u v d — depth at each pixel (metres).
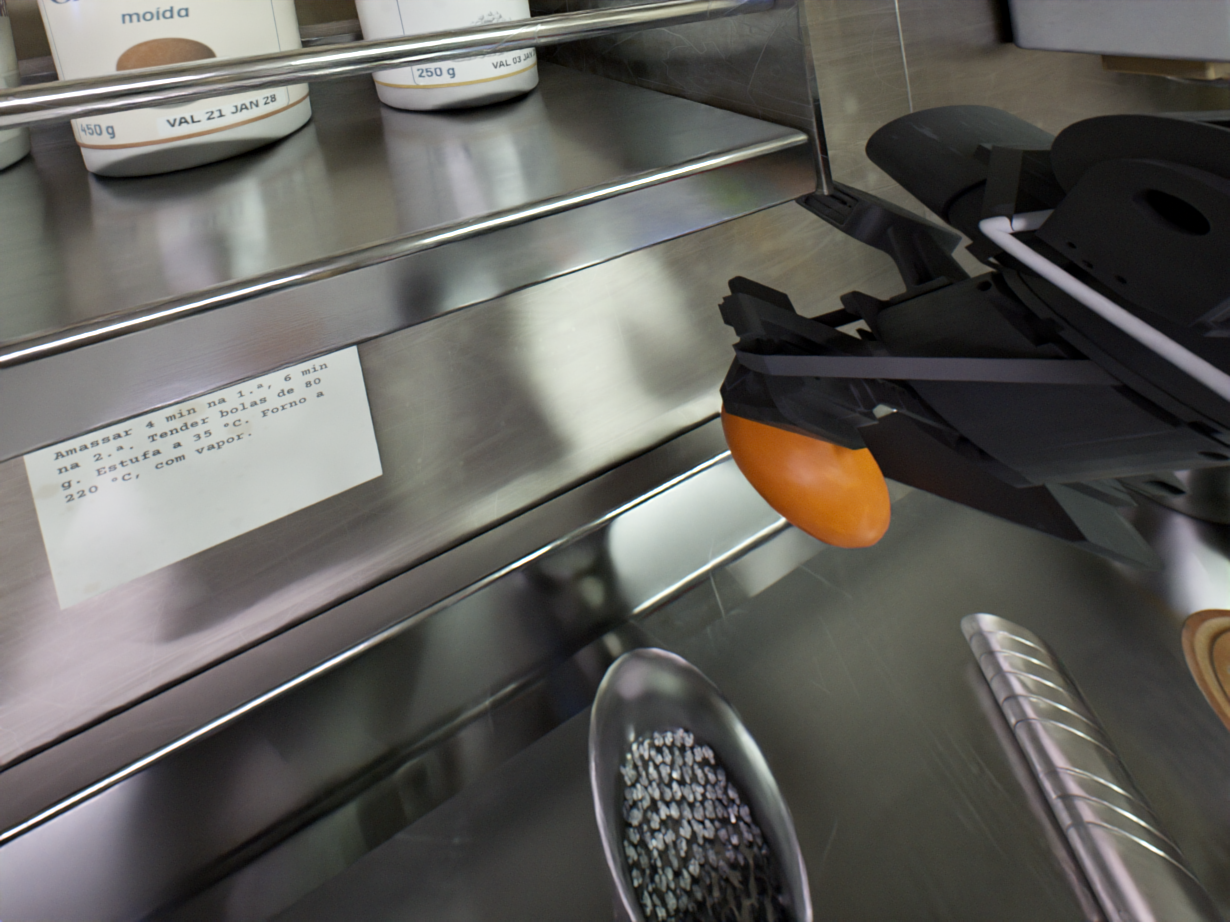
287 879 0.191
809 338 0.165
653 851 0.188
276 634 0.219
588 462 0.271
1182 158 0.104
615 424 0.277
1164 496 0.281
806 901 0.163
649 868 0.186
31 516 0.191
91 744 0.190
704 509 0.269
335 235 0.072
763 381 0.193
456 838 0.197
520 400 0.259
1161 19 0.325
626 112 0.119
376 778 0.209
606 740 0.207
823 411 0.155
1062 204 0.125
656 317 0.287
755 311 0.169
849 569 0.269
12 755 0.188
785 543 0.280
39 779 0.183
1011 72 0.406
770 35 0.099
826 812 0.194
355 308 0.065
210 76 0.064
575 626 0.242
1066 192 0.129
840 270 0.337
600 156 0.092
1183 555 0.260
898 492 0.303
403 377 0.239
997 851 0.182
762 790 0.191
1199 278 0.100
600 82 0.155
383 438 0.236
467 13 0.135
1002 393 0.138
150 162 0.108
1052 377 0.128
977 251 0.158
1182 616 0.238
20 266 0.073
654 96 0.131
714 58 0.115
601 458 0.274
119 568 0.196
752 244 0.312
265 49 0.125
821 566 0.272
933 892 0.176
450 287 0.070
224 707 0.196
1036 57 0.418
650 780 0.206
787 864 0.176
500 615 0.230
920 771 0.201
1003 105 0.401
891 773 0.202
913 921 0.171
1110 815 0.174
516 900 0.183
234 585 0.214
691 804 0.199
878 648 0.238
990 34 0.397
